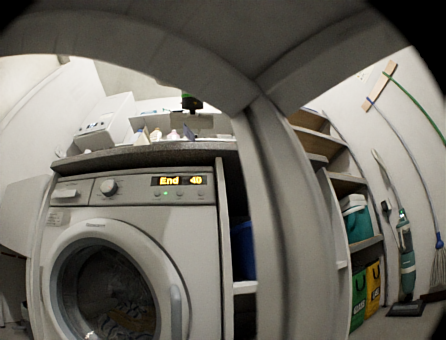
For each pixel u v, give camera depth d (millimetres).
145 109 1451
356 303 405
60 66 530
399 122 255
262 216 79
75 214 361
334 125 910
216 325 271
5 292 243
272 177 86
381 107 361
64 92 699
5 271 299
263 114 90
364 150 659
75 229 301
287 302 59
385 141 433
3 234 279
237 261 483
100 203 373
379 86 281
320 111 1058
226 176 520
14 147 395
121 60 60
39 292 246
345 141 828
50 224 341
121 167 442
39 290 248
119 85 1274
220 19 53
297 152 67
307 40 51
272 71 86
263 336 56
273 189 84
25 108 380
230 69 76
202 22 56
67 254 290
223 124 1151
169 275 280
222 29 62
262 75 96
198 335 260
